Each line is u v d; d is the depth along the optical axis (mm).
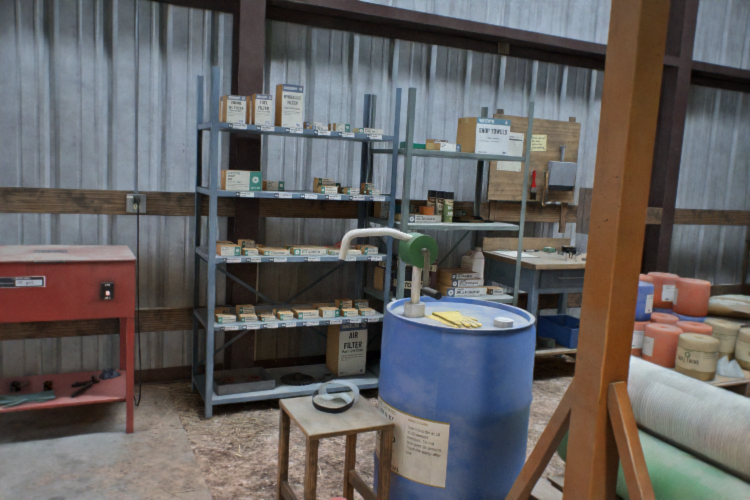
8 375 3705
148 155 3862
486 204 4720
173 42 3833
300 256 3659
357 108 4394
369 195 3830
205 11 3891
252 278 4039
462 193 4853
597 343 1504
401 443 2292
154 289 3987
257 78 3878
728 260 6281
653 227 5684
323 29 4215
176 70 3863
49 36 3583
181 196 3784
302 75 4198
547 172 4826
